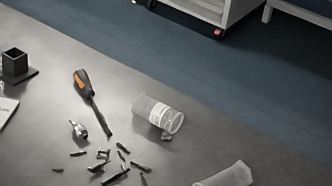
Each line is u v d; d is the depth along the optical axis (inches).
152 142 58.33
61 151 56.04
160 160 56.46
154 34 136.90
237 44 137.20
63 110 60.73
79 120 59.77
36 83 63.76
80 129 57.18
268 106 120.02
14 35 70.53
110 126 59.54
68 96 62.59
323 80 129.30
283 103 121.32
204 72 127.05
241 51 135.04
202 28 141.18
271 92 123.87
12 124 58.28
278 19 148.33
